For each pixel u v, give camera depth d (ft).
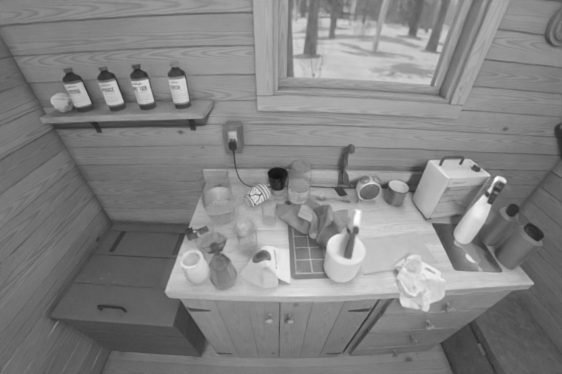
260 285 2.232
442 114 2.832
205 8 2.174
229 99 2.781
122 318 2.805
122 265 3.422
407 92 2.892
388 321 2.743
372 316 2.777
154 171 3.435
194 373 3.782
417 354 4.039
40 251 2.752
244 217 2.971
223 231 2.781
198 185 3.613
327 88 2.864
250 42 2.388
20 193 2.512
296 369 3.886
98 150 3.184
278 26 2.441
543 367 2.843
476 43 2.304
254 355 3.614
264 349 3.389
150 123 2.950
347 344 3.599
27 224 2.593
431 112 2.819
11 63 2.353
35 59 2.392
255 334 2.944
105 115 2.429
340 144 3.185
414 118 2.931
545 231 3.532
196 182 3.576
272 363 3.957
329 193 3.369
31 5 2.072
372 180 3.032
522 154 3.264
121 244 3.735
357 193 3.157
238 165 3.389
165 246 3.748
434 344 3.513
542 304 3.520
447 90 2.720
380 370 3.857
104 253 3.576
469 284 2.231
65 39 2.285
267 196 3.097
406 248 2.597
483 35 2.252
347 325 2.777
